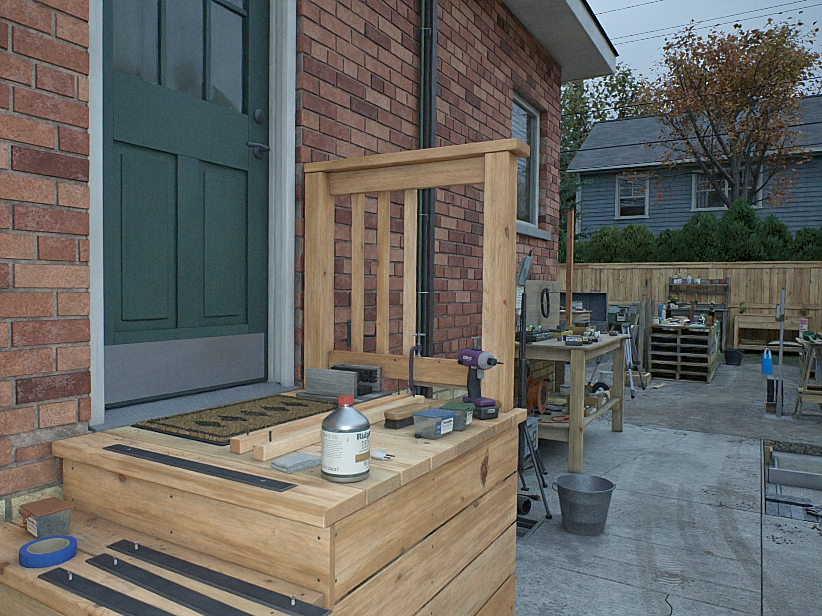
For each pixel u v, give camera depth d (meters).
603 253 14.583
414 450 1.569
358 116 2.810
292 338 2.495
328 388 2.233
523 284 3.401
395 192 3.112
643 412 6.150
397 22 3.081
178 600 1.140
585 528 3.033
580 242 15.199
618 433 5.242
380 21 2.946
